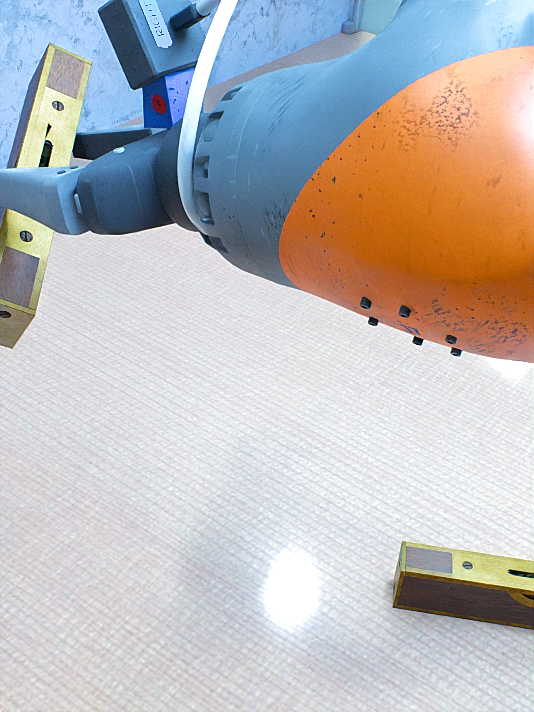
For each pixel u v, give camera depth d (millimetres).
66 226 500
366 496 852
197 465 868
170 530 806
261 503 837
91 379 953
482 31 364
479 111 347
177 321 1039
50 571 763
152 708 675
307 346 1020
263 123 422
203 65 450
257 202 423
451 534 824
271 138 415
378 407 949
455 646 734
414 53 369
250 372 979
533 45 358
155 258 1135
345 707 686
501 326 363
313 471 872
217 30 451
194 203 475
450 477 879
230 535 806
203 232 488
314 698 690
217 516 822
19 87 1234
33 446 873
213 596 755
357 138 375
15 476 842
